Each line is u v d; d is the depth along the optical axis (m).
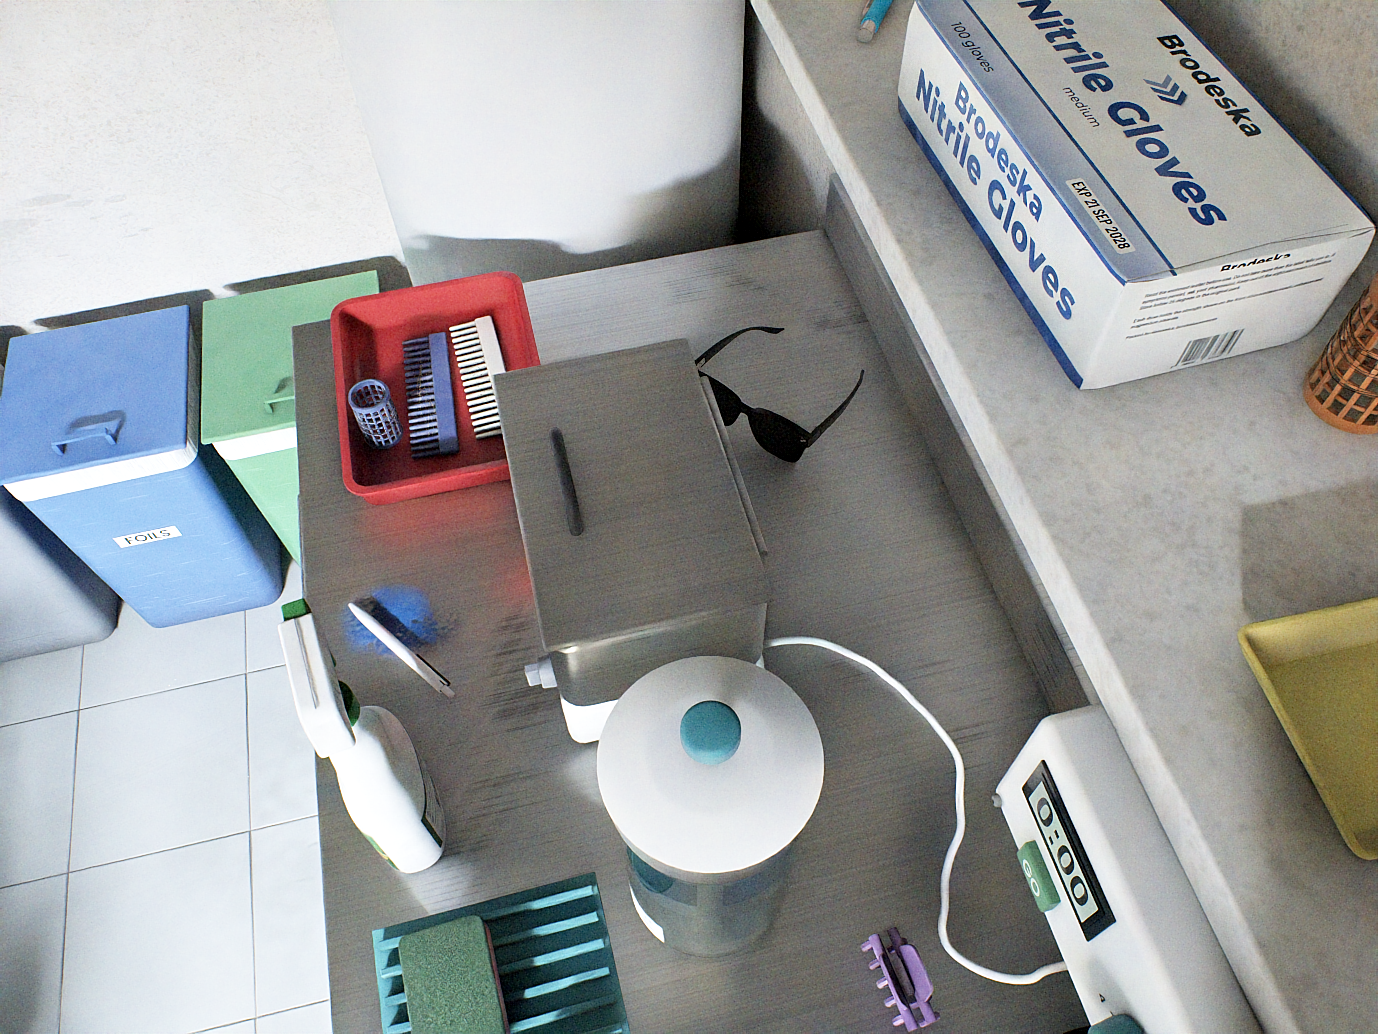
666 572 0.788
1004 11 0.513
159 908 1.721
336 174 1.719
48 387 1.665
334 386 1.147
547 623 0.765
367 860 0.866
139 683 1.945
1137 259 0.417
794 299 1.213
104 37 1.450
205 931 1.701
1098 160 0.450
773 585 1.006
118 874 1.752
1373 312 0.413
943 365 0.490
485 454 1.089
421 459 1.087
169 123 1.576
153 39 1.470
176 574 1.872
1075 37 0.501
